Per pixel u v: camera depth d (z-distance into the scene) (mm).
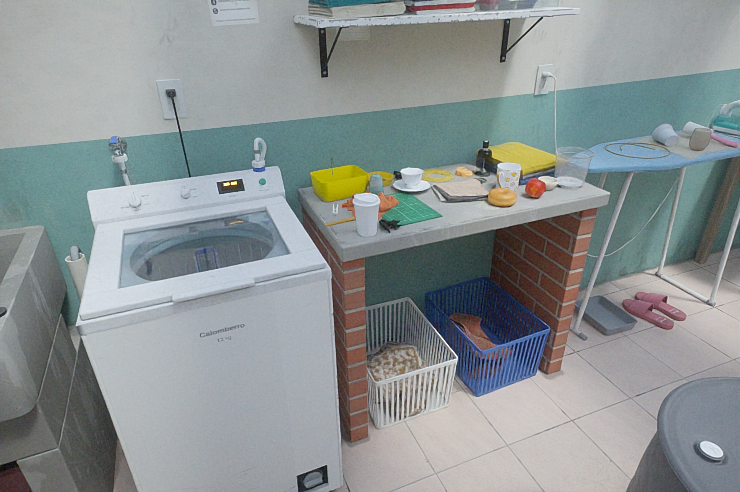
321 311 1250
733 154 2031
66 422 1325
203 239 1534
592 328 2380
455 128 1922
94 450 1526
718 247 3028
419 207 1601
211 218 1451
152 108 1479
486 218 1530
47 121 1394
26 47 1306
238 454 1358
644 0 2002
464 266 2276
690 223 2808
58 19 1305
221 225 1506
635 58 2117
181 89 1481
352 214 1566
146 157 1533
